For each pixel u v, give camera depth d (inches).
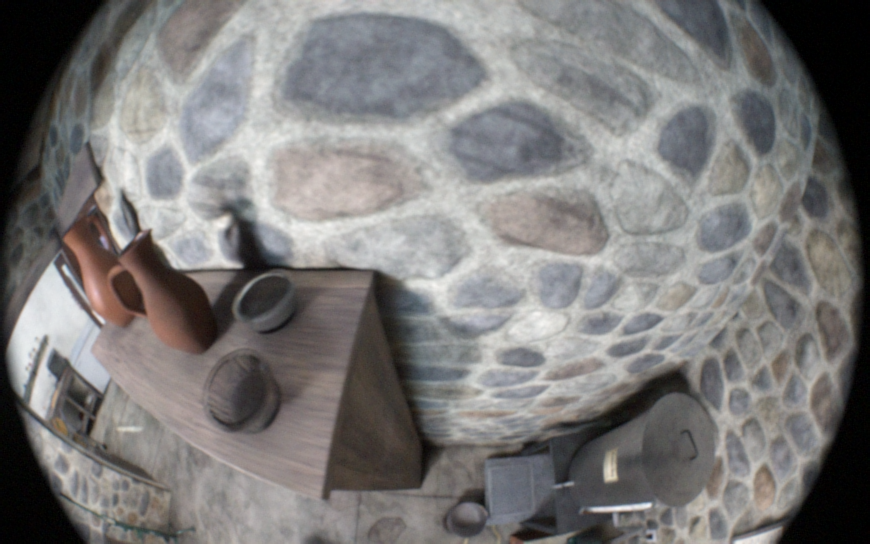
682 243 13.86
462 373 28.01
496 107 9.76
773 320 11.09
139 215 13.04
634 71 6.91
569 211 13.01
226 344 12.00
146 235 6.81
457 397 32.76
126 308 7.04
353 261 16.61
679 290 17.14
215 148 10.63
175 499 34.05
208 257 17.14
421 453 61.68
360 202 13.35
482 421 43.46
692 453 16.04
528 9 6.09
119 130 6.67
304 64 7.91
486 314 20.35
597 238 14.19
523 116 9.70
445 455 64.13
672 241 13.95
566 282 16.97
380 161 11.92
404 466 30.41
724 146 7.42
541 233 14.17
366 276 16.13
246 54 6.97
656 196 11.21
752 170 7.14
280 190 12.96
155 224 13.60
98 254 8.18
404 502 53.41
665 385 34.59
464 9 6.52
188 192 12.44
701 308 19.15
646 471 17.41
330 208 13.69
